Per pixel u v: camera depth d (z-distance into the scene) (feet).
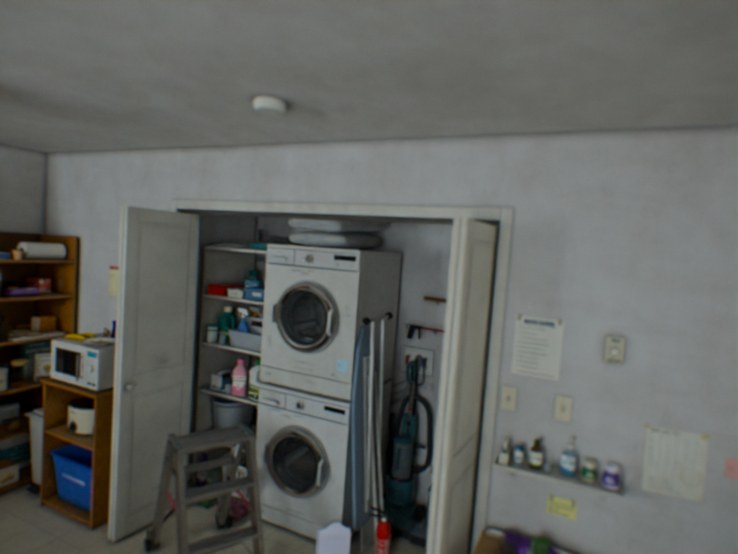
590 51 4.243
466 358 6.587
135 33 4.544
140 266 9.144
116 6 4.028
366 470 9.389
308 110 6.713
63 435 10.006
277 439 9.893
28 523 9.675
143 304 9.276
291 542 9.662
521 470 6.843
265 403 10.235
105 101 6.989
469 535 7.648
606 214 6.716
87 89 6.457
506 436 7.264
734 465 6.144
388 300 10.632
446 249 10.887
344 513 9.533
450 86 5.366
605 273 6.739
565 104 5.697
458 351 6.227
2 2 4.102
